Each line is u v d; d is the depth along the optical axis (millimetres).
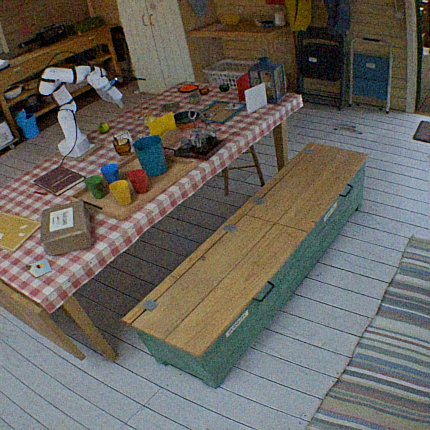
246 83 2491
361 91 3691
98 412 1733
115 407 1754
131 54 4277
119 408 1749
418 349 1788
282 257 1830
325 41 3607
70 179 1967
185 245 2602
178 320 1626
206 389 1803
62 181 1963
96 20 4570
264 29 3494
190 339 1546
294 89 4145
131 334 2108
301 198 2135
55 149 3883
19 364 1984
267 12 3670
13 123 4103
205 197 2962
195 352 1496
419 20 2987
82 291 2387
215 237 1983
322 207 2060
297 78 3853
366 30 3290
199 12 3711
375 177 2918
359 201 2587
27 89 4208
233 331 1681
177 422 1669
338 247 2427
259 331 1929
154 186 1851
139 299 2297
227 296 1696
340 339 1929
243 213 2096
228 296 1695
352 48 3478
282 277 1908
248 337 1844
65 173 2019
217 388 1801
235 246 1921
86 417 1710
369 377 1719
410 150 3151
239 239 1954
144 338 1755
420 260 2237
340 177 2238
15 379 1902
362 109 3793
